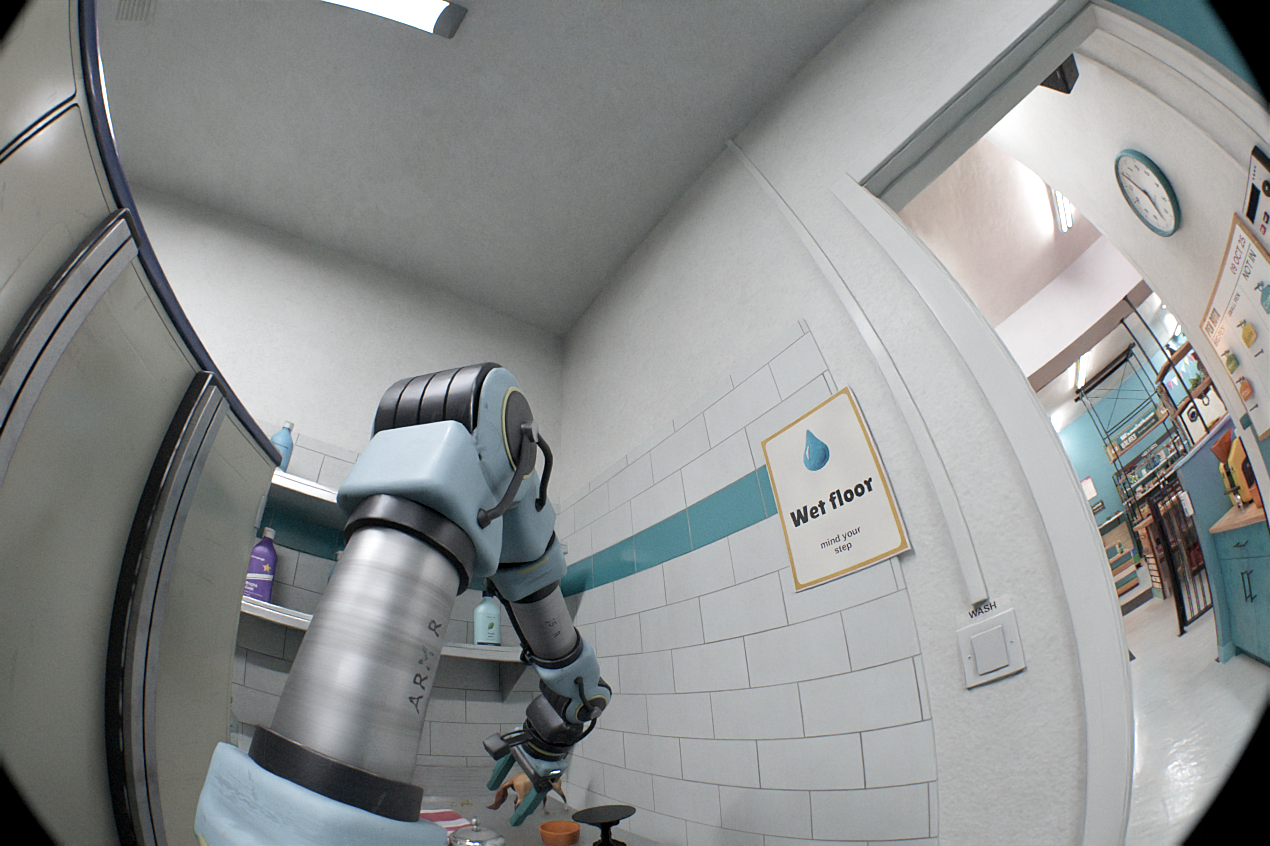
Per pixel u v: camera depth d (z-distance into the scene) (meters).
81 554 0.076
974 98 0.485
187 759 0.099
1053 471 0.316
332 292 1.300
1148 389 3.380
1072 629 0.231
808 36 0.868
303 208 1.208
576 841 0.483
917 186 0.689
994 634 0.314
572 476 1.430
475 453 0.221
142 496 0.136
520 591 0.326
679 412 1.041
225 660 0.191
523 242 1.503
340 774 0.079
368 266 1.463
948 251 2.263
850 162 0.751
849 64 0.790
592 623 1.040
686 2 0.814
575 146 1.208
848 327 0.683
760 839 0.413
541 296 1.728
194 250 0.951
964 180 1.791
